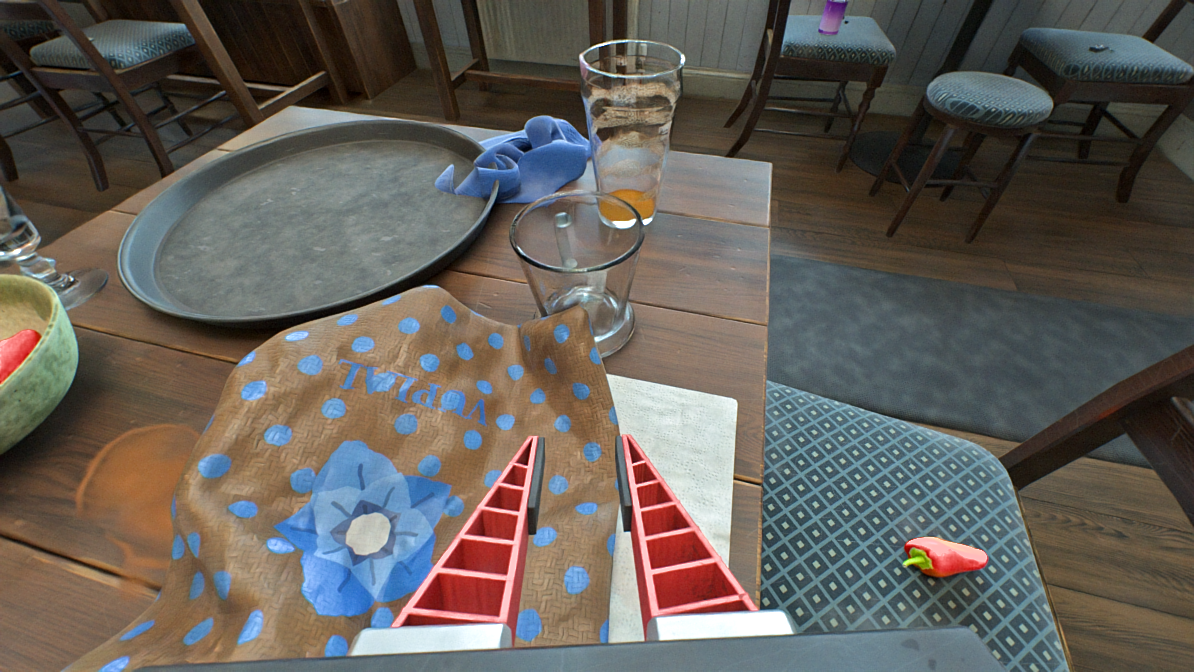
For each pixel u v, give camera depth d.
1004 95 1.348
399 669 0.056
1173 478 0.430
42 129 2.269
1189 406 0.433
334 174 0.528
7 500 0.280
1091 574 0.925
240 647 0.187
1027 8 1.966
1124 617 0.875
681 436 0.307
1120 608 0.885
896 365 1.277
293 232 0.454
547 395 0.318
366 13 2.364
